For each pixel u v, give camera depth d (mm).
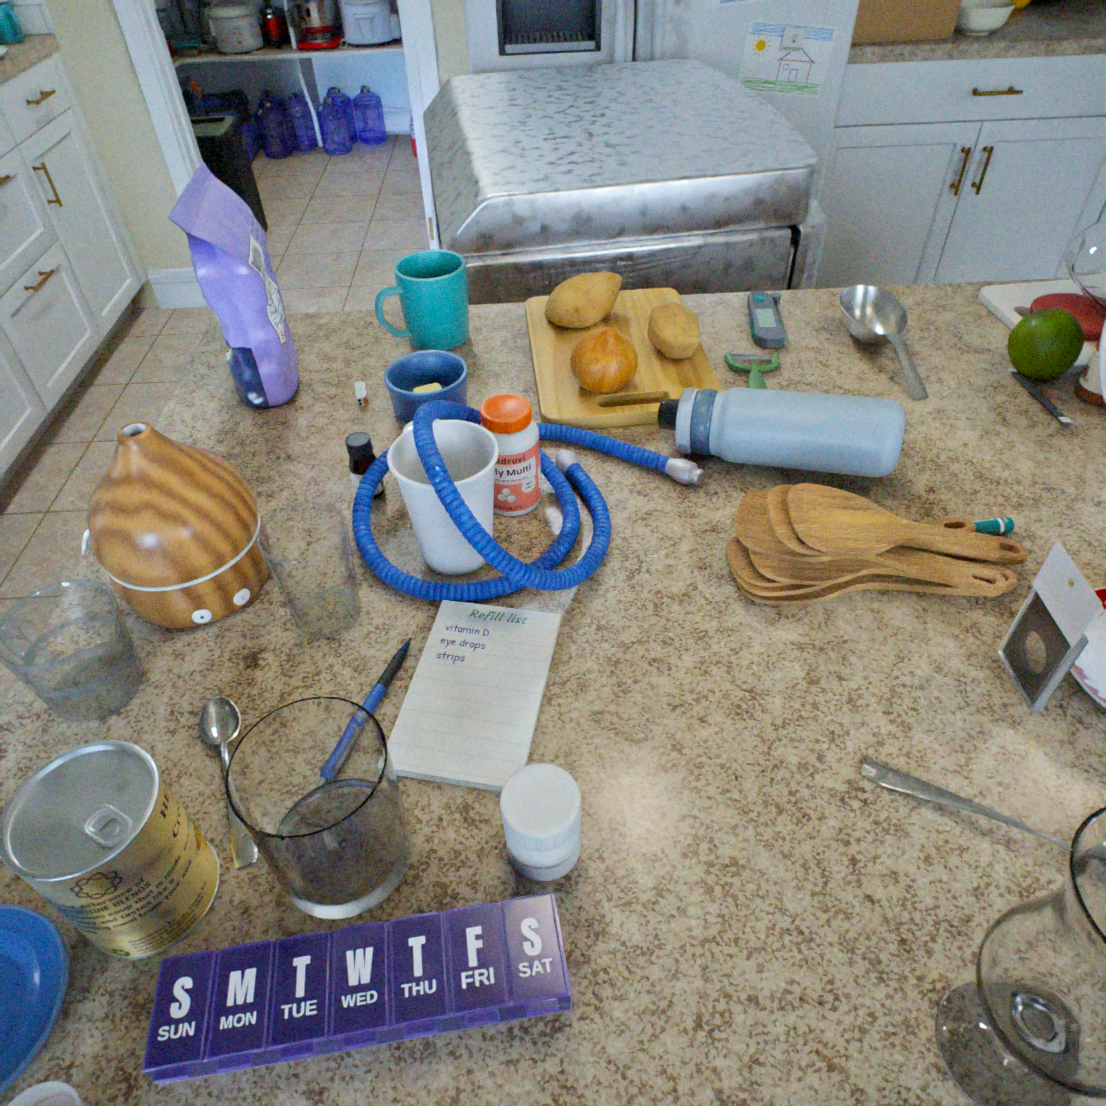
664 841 520
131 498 599
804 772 553
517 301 1303
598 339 834
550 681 616
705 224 1279
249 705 609
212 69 4331
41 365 2362
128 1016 455
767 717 586
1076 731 569
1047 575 555
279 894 503
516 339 999
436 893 501
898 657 622
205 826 538
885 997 449
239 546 646
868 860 507
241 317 829
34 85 2373
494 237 1240
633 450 797
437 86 2602
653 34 1800
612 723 587
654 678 615
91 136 2674
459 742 571
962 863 503
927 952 466
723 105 1492
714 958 467
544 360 925
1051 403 849
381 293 927
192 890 477
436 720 585
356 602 683
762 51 1885
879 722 580
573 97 1562
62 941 471
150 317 3045
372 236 3530
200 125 3214
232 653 647
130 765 453
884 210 2320
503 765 556
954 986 452
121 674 635
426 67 2563
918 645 630
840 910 485
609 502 767
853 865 505
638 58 1891
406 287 926
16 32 2388
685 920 484
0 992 460
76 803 437
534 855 479
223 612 666
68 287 2516
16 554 2100
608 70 1702
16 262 2254
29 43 2391
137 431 611
